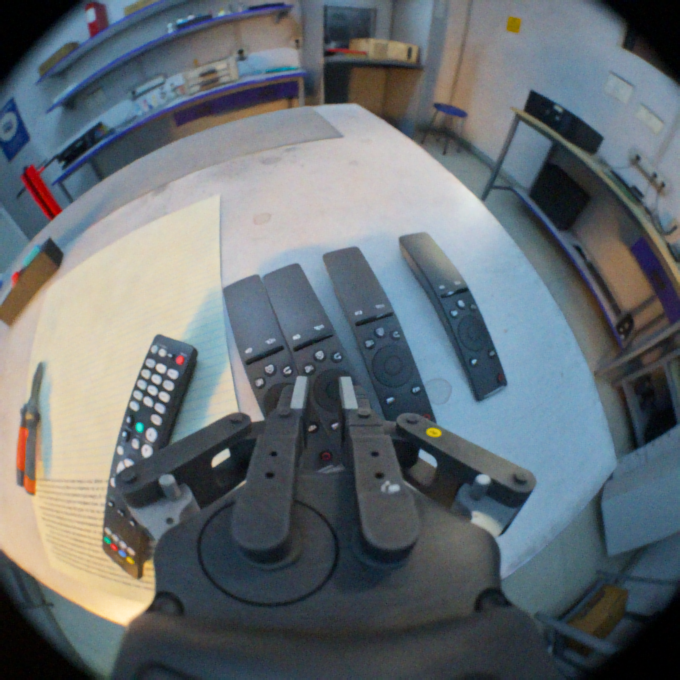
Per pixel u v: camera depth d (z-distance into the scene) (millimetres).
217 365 196
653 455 458
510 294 235
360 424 92
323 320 192
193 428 173
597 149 667
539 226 1480
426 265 219
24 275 194
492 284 239
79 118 660
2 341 189
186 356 175
